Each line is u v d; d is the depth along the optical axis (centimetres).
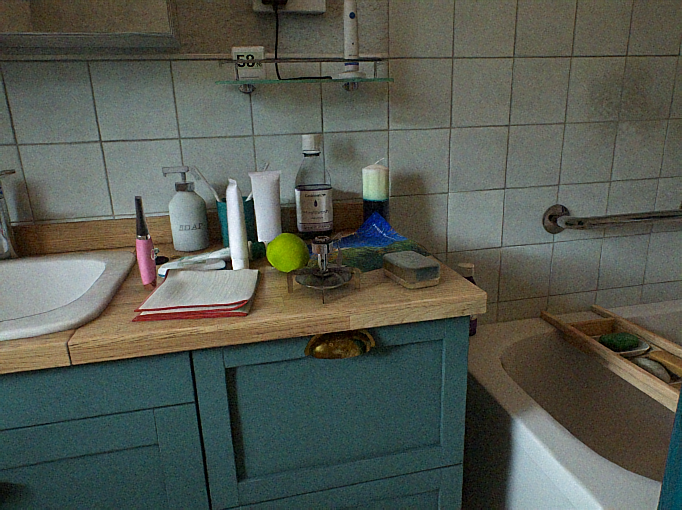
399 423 75.4
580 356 127.0
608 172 123.2
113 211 99.9
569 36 111.1
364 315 65.0
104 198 98.5
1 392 59.8
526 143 116.0
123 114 95.2
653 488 70.3
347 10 90.6
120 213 100.0
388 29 102.1
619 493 69.5
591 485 71.1
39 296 89.2
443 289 70.3
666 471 58.7
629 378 102.5
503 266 123.9
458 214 117.1
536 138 116.2
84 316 62.3
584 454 77.6
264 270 82.0
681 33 117.2
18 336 58.5
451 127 111.1
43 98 91.5
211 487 70.1
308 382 69.9
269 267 83.6
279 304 66.7
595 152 120.8
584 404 130.7
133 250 97.8
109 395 63.0
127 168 98.0
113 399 63.2
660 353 106.1
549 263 126.7
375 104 105.5
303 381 69.6
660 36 116.1
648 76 118.3
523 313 129.2
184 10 92.6
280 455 72.2
